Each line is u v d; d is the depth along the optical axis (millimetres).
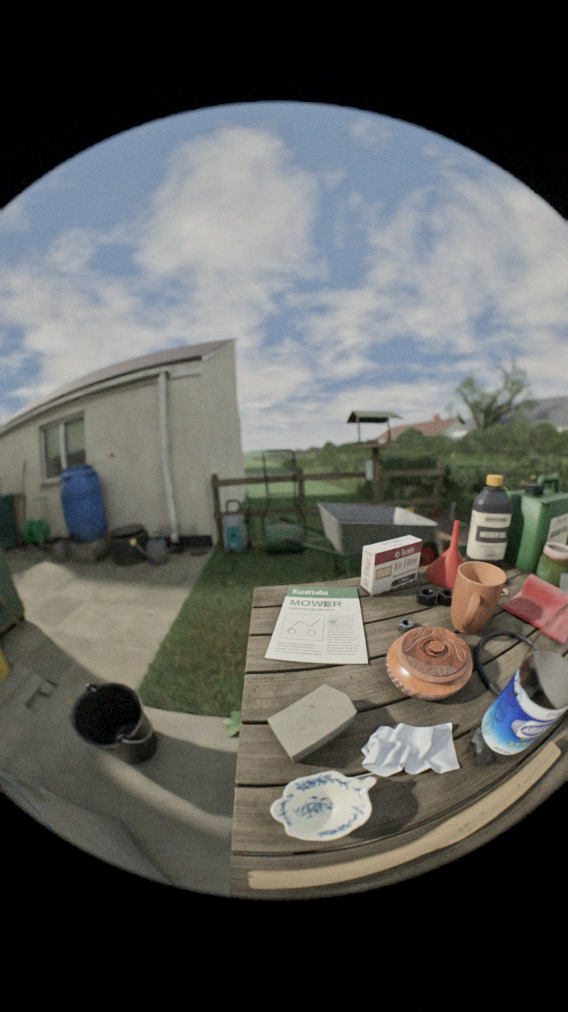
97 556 2319
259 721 190
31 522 2412
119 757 363
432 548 1667
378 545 441
